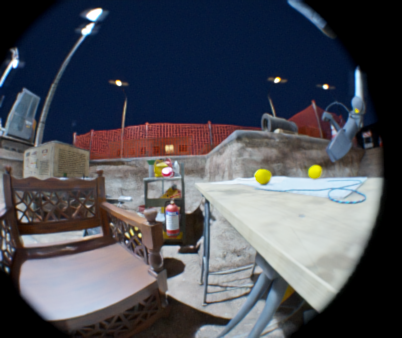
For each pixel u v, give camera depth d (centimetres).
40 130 199.5
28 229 30.0
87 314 11.7
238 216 14.1
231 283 61.8
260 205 17.2
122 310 21.5
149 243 39.6
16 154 182.3
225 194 30.8
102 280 30.4
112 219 66.4
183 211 132.5
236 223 14.1
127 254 53.7
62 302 10.6
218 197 27.7
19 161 187.7
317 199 12.2
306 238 5.3
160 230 42.5
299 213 10.1
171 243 136.3
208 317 34.3
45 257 27.3
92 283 26.7
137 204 295.4
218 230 112.9
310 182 27.0
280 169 122.2
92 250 50.1
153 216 41.3
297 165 122.2
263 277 9.9
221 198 26.3
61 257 34.0
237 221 13.8
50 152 141.1
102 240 63.9
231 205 19.7
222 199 25.2
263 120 190.5
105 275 33.9
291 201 15.5
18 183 30.3
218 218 126.5
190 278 74.4
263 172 37.2
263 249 7.5
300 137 127.7
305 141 127.3
